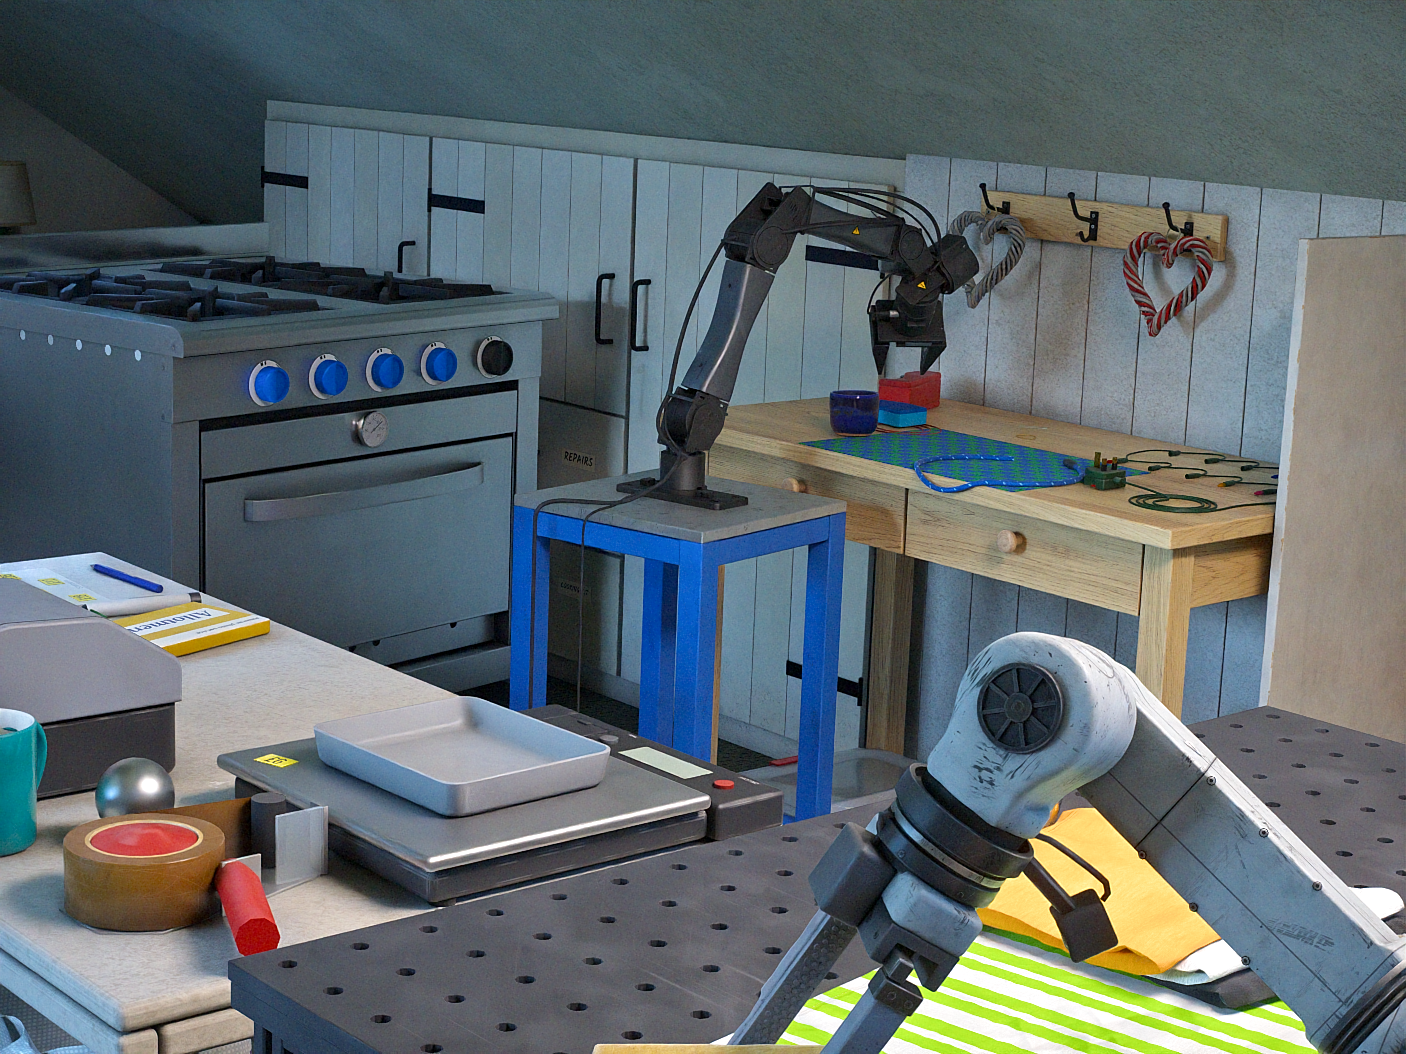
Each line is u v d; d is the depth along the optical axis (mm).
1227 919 1106
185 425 4041
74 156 7255
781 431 3803
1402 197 3481
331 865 1837
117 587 2675
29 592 2025
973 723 1100
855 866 1111
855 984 1474
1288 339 3669
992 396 4140
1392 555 3467
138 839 1711
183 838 1730
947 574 4264
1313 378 3267
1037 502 3335
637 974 1479
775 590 4595
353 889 1789
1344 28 3104
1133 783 1134
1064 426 3961
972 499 3427
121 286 4395
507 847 1769
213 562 4135
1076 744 1079
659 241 4746
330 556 4344
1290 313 3661
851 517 3683
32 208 6922
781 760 4125
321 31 5143
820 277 4414
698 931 1553
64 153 7232
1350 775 1937
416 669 4561
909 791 1113
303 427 4246
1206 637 3846
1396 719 3551
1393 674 3524
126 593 2649
